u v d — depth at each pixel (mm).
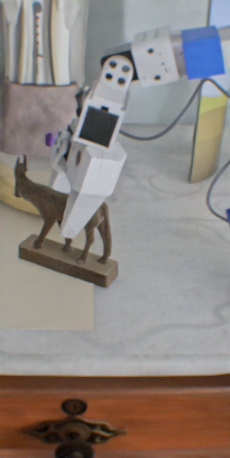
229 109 902
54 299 494
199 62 387
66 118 736
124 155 435
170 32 416
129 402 524
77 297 498
